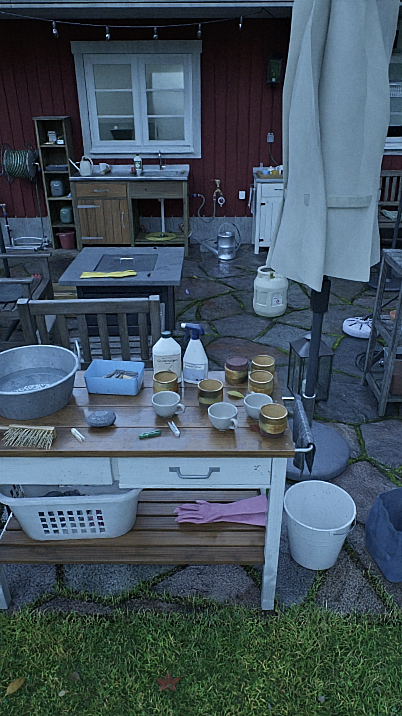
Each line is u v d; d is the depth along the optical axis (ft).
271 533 5.787
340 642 5.942
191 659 5.872
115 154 19.967
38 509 5.939
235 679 5.650
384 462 8.935
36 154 19.996
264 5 15.118
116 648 5.989
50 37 18.176
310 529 6.507
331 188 6.490
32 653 5.942
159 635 6.131
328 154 6.350
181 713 5.338
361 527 7.624
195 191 20.635
